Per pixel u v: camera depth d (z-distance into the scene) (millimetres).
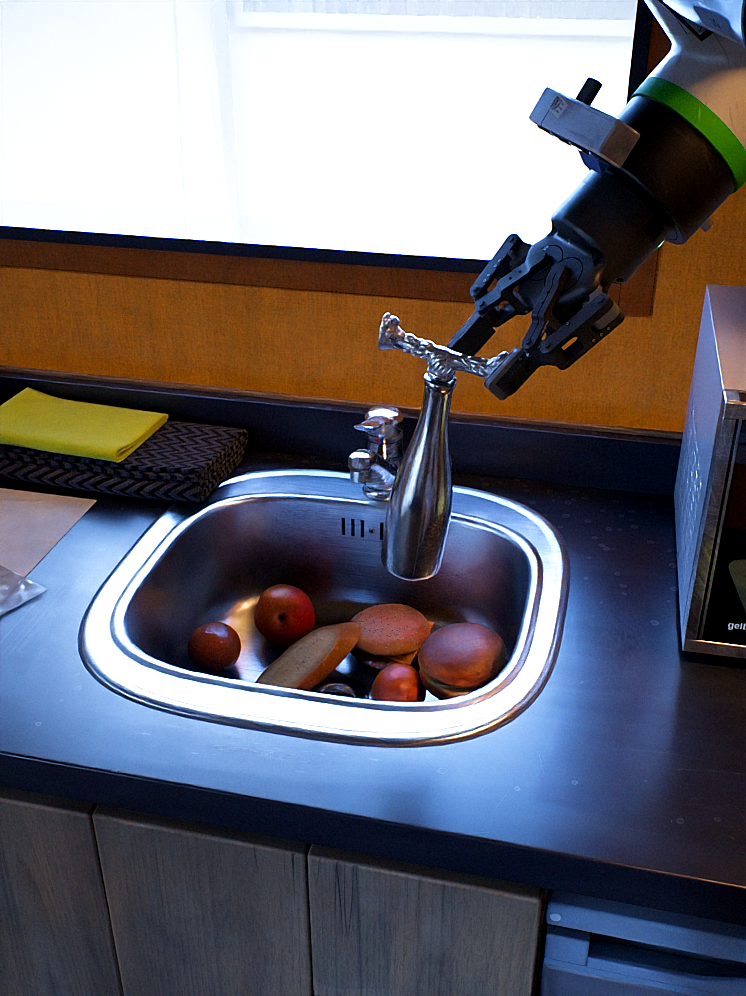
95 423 1379
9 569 1179
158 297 1471
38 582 1158
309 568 1350
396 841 869
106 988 1056
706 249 1268
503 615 1272
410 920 903
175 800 908
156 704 982
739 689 1001
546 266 808
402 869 882
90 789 927
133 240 1435
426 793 888
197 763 919
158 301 1474
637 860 827
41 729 957
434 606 1329
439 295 1374
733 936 869
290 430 1398
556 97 757
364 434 1375
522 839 846
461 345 839
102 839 948
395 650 1223
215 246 1412
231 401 1398
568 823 860
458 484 1343
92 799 932
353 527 1327
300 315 1432
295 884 916
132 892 974
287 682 1199
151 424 1375
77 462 1324
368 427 1178
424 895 884
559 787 894
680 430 1379
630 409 1387
